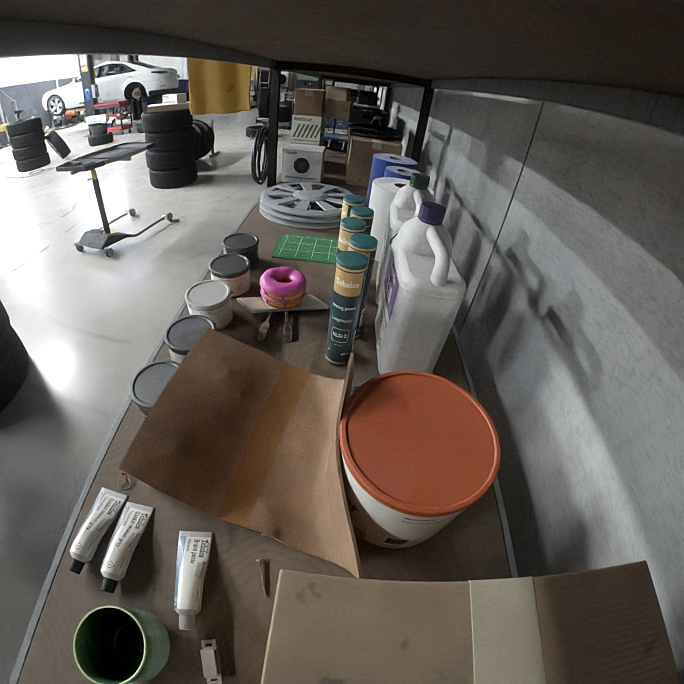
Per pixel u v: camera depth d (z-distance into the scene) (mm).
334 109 2891
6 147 7077
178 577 336
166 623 306
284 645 124
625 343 386
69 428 1201
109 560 323
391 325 594
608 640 122
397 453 362
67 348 1534
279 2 244
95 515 373
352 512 396
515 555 552
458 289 520
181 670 267
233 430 481
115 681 200
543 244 614
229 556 389
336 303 583
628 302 384
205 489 424
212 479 435
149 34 367
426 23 268
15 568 734
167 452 412
